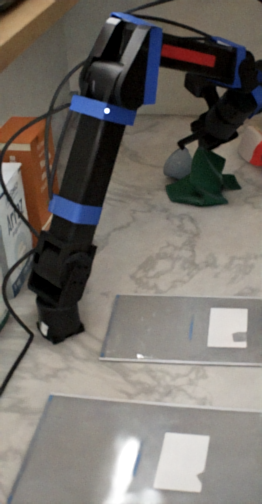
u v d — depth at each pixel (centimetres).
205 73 108.6
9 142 102.0
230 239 127.7
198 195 141.5
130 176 150.8
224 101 119.3
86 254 103.4
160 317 110.3
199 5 162.9
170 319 109.7
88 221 101.9
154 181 148.2
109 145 99.7
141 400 95.4
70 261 101.6
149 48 96.1
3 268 113.9
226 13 162.7
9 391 98.3
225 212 135.8
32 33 70.0
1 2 70.8
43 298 105.1
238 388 96.0
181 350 103.5
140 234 131.1
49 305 104.6
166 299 114.1
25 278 121.1
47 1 76.1
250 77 114.6
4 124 126.0
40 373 101.1
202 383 97.4
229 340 103.8
